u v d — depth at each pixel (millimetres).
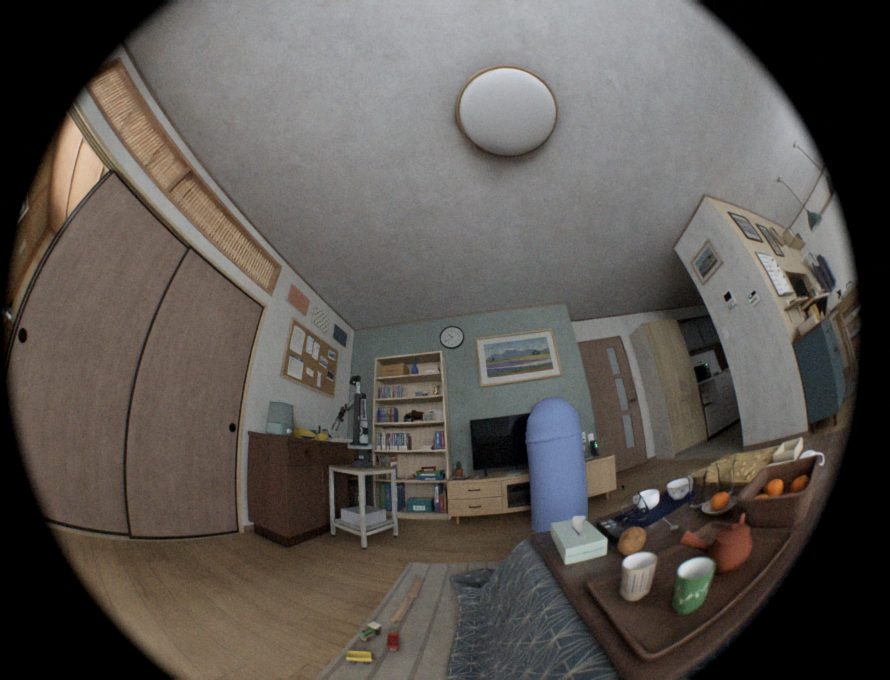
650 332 2585
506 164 1337
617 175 1247
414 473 2429
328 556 1013
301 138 1045
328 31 456
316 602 527
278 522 1055
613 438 2559
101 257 364
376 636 381
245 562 649
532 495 1479
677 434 1927
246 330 1538
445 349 3011
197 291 1089
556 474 1373
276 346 1849
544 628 194
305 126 978
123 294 550
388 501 2107
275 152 1080
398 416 2749
